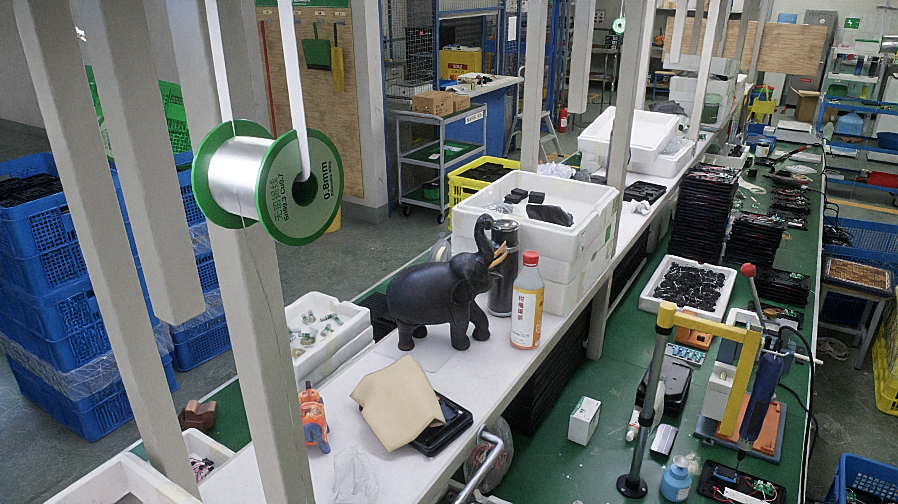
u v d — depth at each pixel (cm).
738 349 142.5
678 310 196.7
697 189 219.4
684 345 184.9
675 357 177.4
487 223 110.1
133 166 51.8
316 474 91.9
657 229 243.8
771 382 105.3
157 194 54.0
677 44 240.0
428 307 115.3
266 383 54.1
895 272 332.5
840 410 263.9
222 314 299.0
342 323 172.6
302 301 178.8
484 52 739.8
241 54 43.4
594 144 230.7
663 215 248.8
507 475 136.8
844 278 280.6
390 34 833.9
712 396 141.3
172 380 275.4
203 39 40.4
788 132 412.4
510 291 131.7
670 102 306.5
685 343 184.6
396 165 504.6
